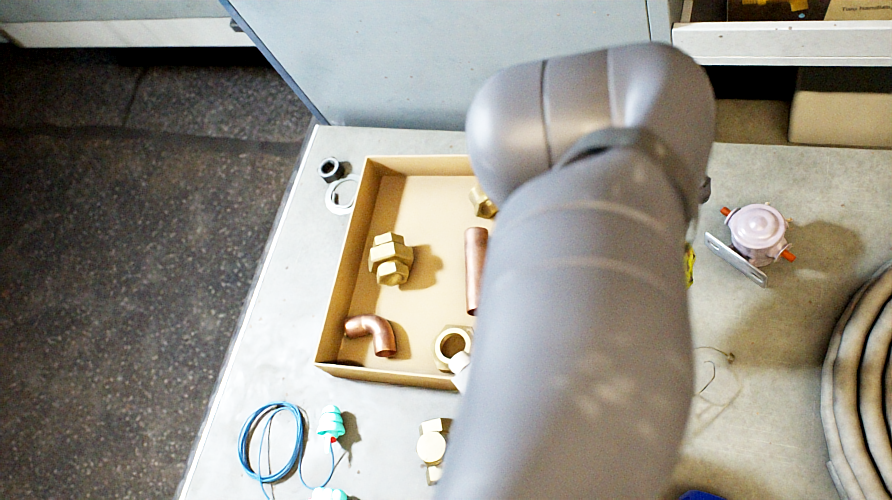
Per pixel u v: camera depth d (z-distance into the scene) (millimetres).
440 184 911
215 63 2354
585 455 176
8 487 1924
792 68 1099
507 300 218
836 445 625
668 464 197
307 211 962
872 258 722
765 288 742
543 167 300
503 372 196
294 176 1426
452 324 828
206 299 1976
